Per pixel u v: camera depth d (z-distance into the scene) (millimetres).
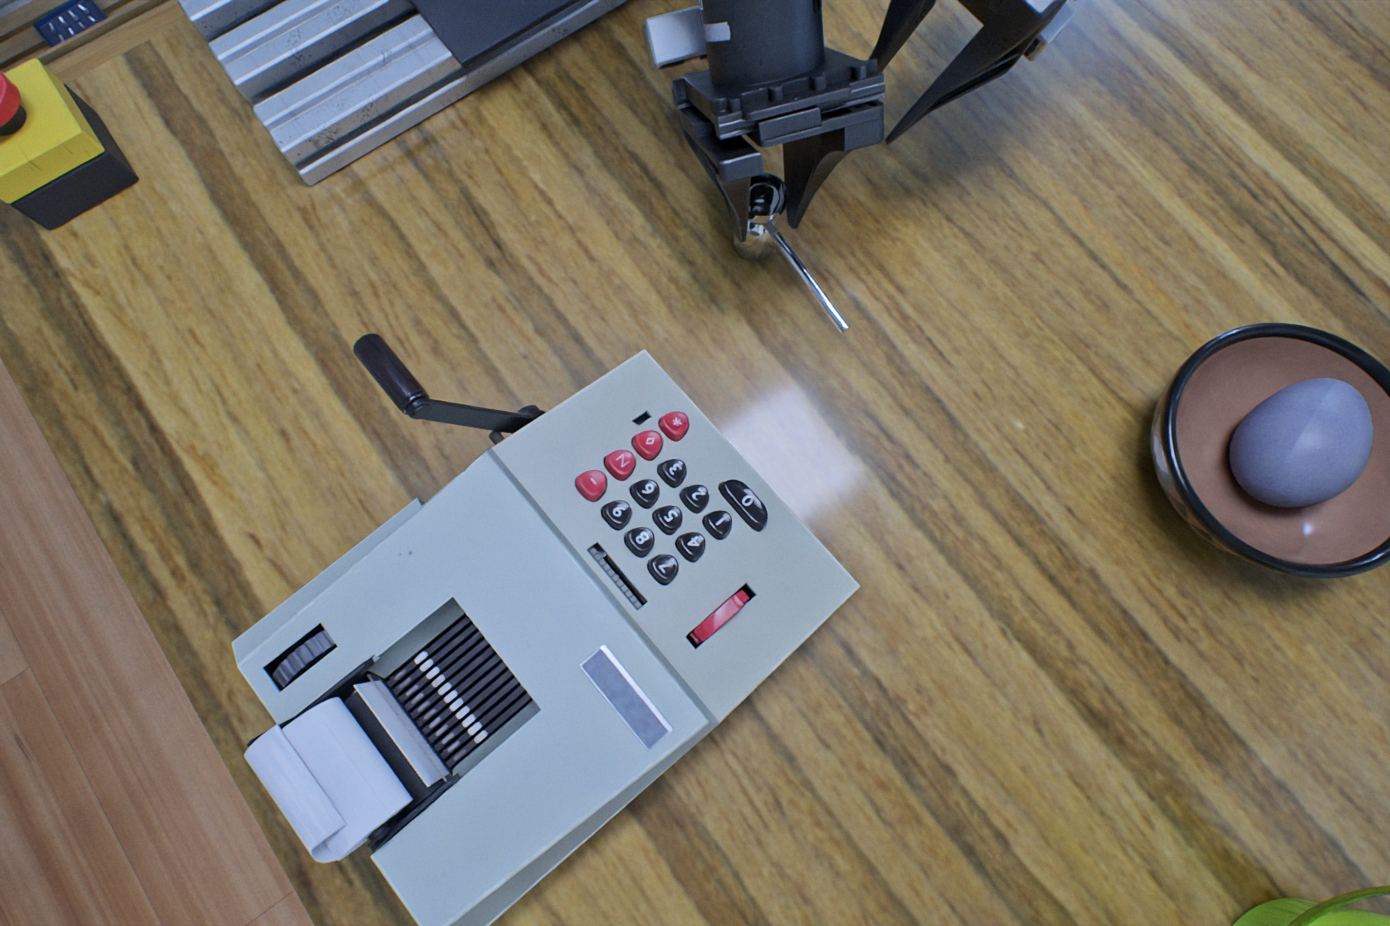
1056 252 505
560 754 345
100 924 1142
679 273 500
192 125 525
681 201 512
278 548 455
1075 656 442
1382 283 500
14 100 446
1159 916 409
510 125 526
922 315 493
